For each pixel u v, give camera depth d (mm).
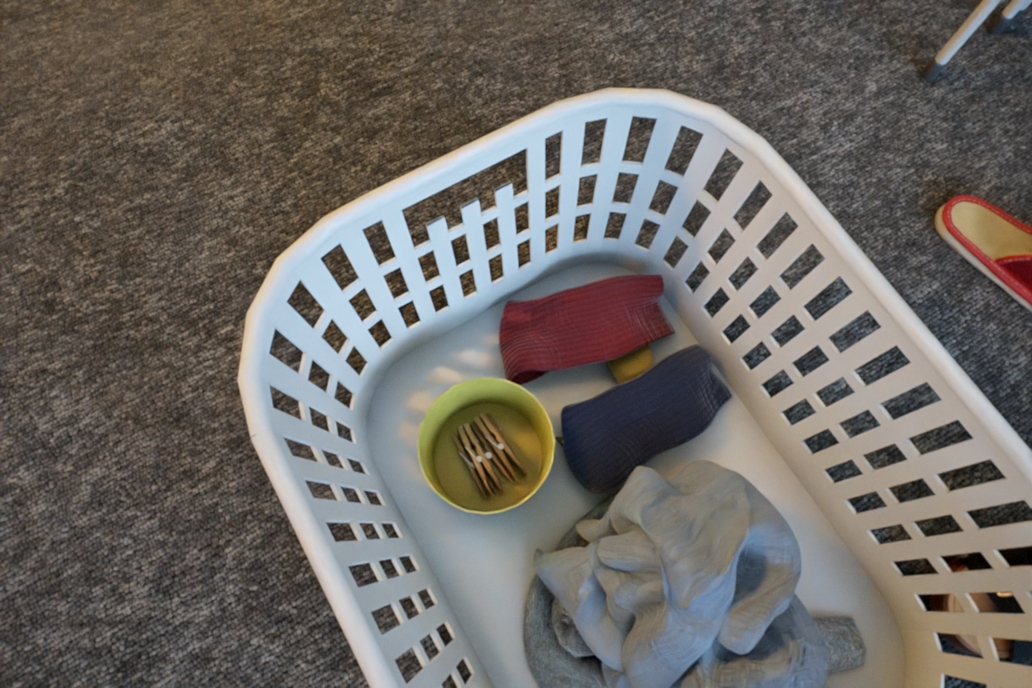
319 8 866
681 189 608
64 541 640
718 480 592
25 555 634
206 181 776
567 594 581
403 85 830
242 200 769
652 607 557
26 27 841
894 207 794
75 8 854
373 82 830
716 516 572
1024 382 725
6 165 774
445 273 621
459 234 582
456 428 681
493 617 625
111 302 722
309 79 829
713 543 555
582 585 574
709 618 538
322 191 776
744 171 541
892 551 600
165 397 689
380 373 690
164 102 810
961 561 632
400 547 575
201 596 627
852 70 861
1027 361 734
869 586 645
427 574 610
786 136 823
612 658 559
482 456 650
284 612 625
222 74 827
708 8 888
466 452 673
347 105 818
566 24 871
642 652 544
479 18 870
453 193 781
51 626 615
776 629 557
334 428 578
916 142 826
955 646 621
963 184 808
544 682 604
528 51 854
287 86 824
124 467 665
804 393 606
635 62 854
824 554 654
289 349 711
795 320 741
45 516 647
